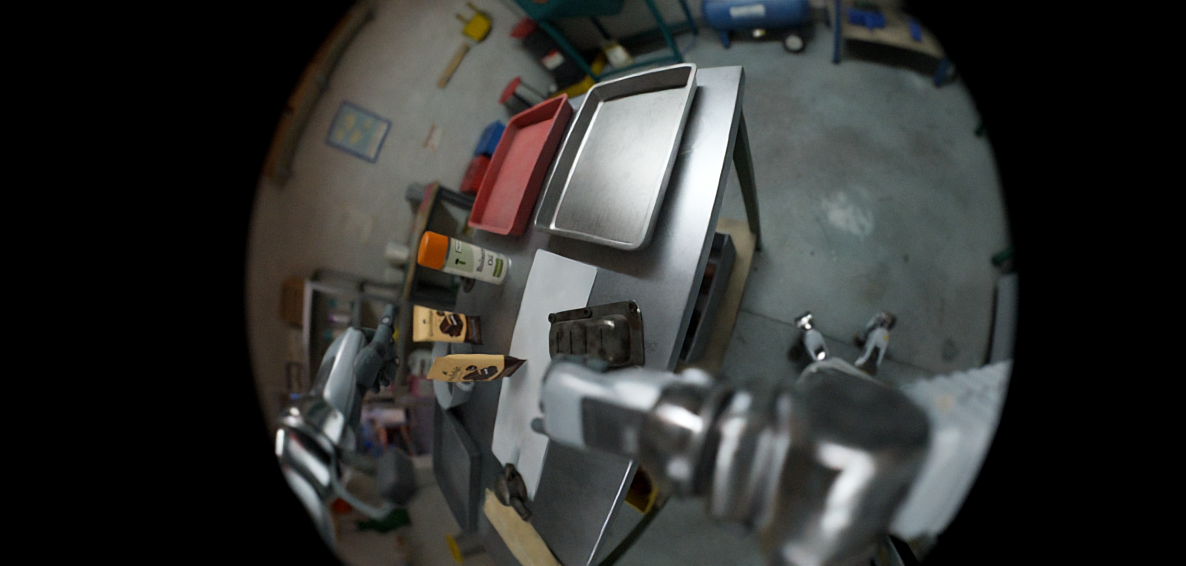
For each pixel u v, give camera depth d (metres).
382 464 0.070
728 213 1.163
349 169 1.001
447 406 0.525
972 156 0.421
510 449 0.434
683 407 0.096
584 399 0.129
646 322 0.327
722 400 0.100
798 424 0.064
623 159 0.393
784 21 0.874
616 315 0.330
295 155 0.595
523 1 1.001
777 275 1.001
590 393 0.130
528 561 0.373
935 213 0.589
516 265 0.510
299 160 0.635
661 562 0.977
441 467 0.642
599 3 1.092
